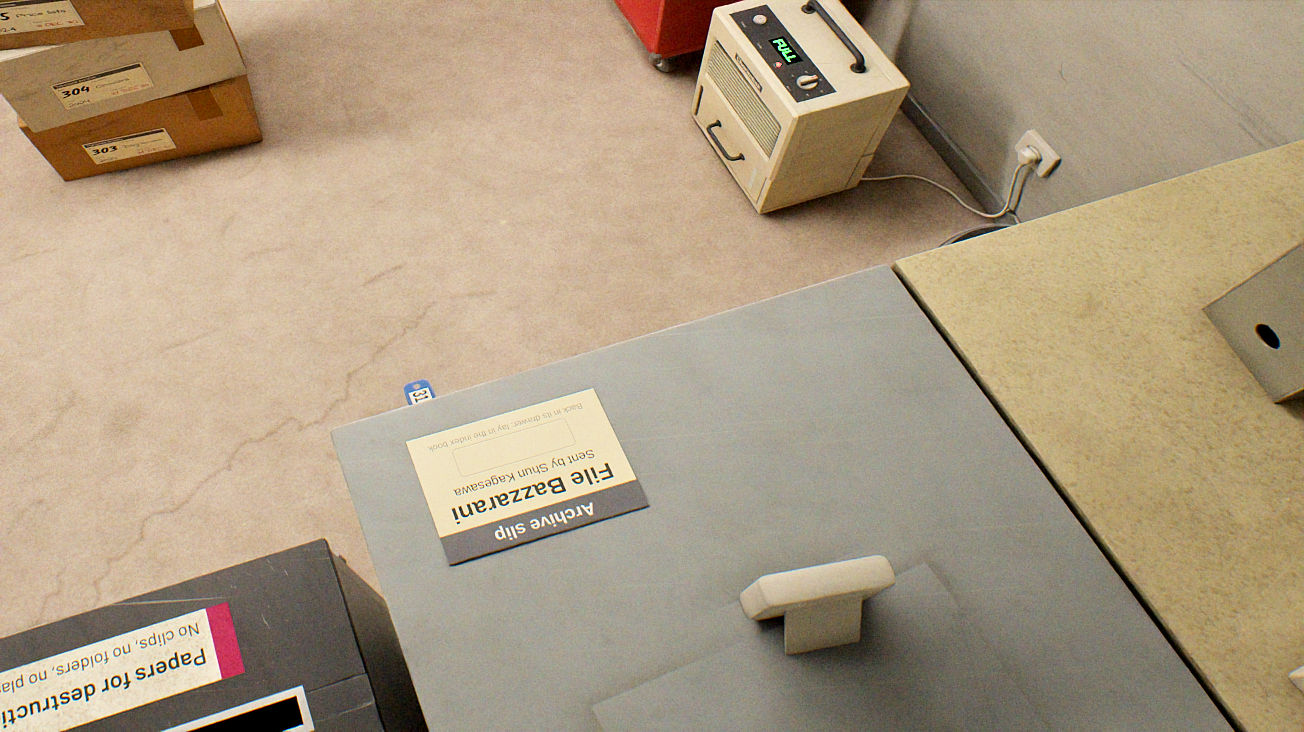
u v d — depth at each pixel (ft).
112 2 6.762
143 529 6.876
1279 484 2.789
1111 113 6.404
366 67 9.123
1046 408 2.943
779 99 6.847
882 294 3.176
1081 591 2.660
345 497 6.929
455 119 8.736
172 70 7.659
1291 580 2.650
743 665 2.602
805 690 2.562
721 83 7.692
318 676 3.769
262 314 7.759
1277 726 2.466
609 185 8.268
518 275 7.838
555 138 8.566
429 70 9.065
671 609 2.686
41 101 7.480
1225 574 2.666
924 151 8.300
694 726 2.530
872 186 8.134
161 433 7.258
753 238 7.918
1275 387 2.896
